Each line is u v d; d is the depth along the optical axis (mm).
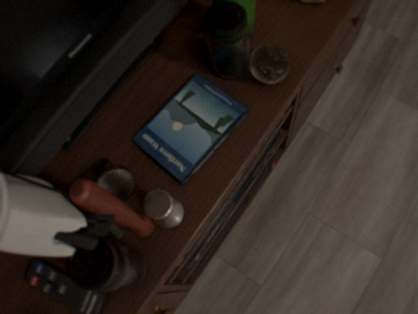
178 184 615
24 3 431
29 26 459
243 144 628
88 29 563
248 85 671
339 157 1223
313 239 1133
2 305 570
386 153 1206
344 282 1069
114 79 644
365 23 1425
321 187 1193
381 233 1108
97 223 398
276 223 1168
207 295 1109
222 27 548
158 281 558
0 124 507
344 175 1197
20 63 481
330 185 1191
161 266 567
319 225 1147
